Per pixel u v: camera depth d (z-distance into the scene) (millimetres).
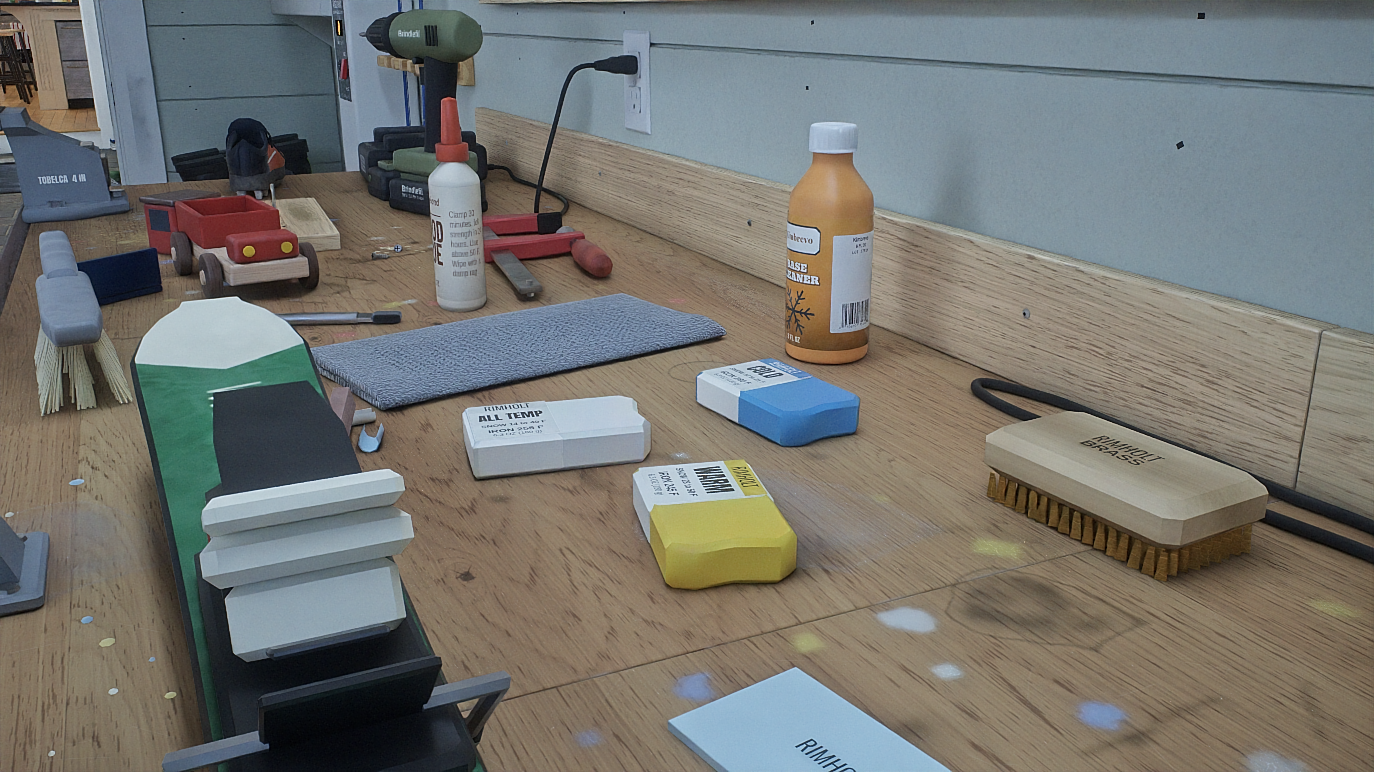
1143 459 553
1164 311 663
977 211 832
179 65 2992
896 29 889
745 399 698
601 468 646
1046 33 748
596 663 455
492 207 1490
